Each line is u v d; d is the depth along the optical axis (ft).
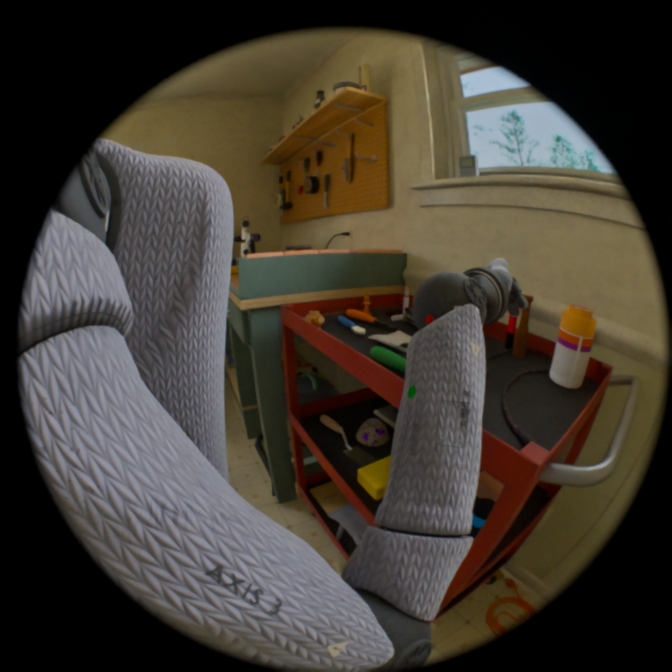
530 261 2.044
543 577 1.907
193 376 0.625
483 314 0.795
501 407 1.300
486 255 2.448
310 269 2.916
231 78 4.079
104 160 0.341
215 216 0.567
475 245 2.531
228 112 5.280
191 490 0.248
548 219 1.764
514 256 2.177
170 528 0.198
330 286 3.087
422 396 0.657
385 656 0.267
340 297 3.187
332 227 4.891
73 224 0.183
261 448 4.846
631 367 1.318
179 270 0.553
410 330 2.451
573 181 1.329
